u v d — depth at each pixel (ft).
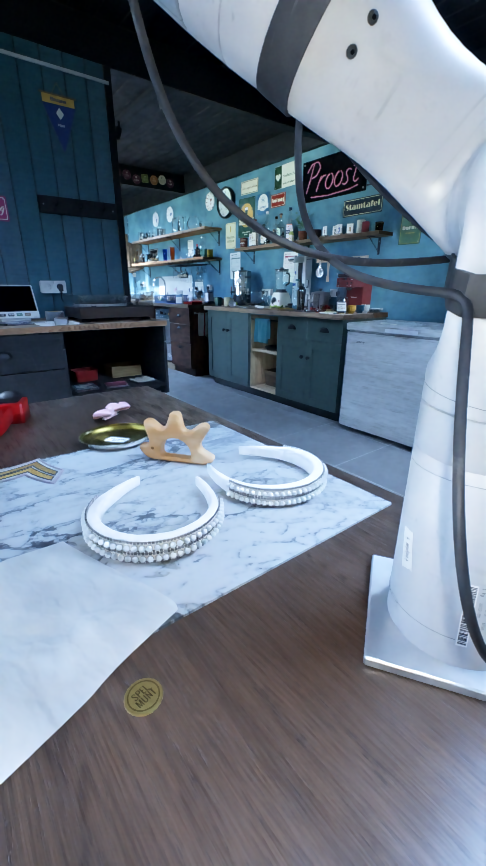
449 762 0.717
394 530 1.403
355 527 1.421
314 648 0.944
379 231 10.063
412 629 0.916
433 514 0.812
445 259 0.873
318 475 1.609
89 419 2.586
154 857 0.597
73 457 1.983
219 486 1.694
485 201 0.597
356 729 0.770
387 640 0.932
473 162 0.648
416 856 0.598
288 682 0.862
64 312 8.119
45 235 7.541
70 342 8.303
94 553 1.266
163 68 7.989
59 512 1.497
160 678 0.871
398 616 0.958
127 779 0.692
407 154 0.769
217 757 0.724
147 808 0.653
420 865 0.589
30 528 1.398
